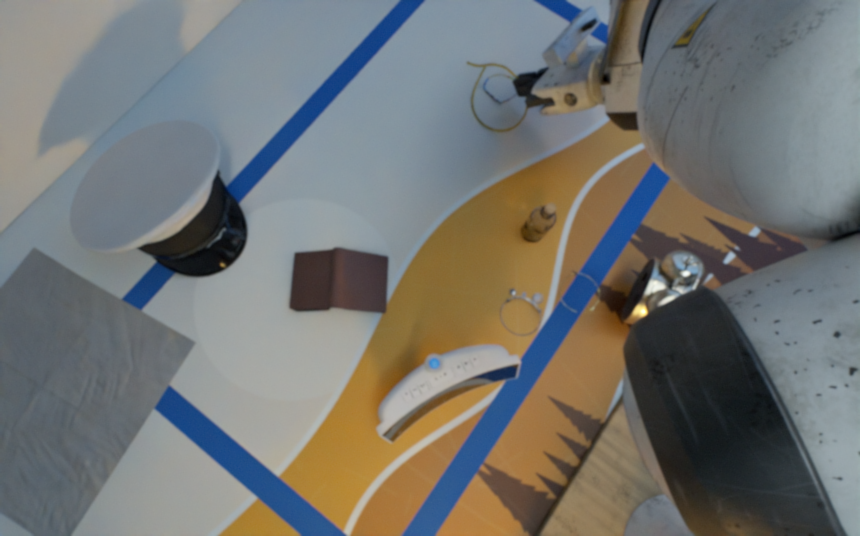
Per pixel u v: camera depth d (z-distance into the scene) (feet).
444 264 2.098
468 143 2.253
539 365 1.985
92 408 1.932
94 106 2.131
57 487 1.855
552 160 2.232
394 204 2.171
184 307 2.044
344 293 1.931
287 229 2.138
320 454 1.892
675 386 0.420
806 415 0.350
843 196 0.408
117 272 2.084
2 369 1.971
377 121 2.282
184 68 2.356
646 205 2.173
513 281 2.079
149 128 2.090
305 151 2.240
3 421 1.918
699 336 0.428
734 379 0.383
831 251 0.422
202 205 1.862
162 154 1.961
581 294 2.064
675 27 0.672
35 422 1.918
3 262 2.094
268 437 1.908
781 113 0.403
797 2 0.404
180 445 1.899
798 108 0.392
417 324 2.029
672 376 0.426
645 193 2.189
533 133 2.268
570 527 1.787
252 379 1.967
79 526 1.822
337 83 2.336
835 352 0.350
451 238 2.130
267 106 2.302
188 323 2.027
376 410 1.937
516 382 1.967
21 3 1.660
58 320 2.025
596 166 2.224
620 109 1.342
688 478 0.407
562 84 1.811
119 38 2.034
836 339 0.353
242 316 2.035
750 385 0.373
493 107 2.304
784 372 0.368
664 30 0.717
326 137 2.259
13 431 1.905
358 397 1.950
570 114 2.296
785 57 0.396
